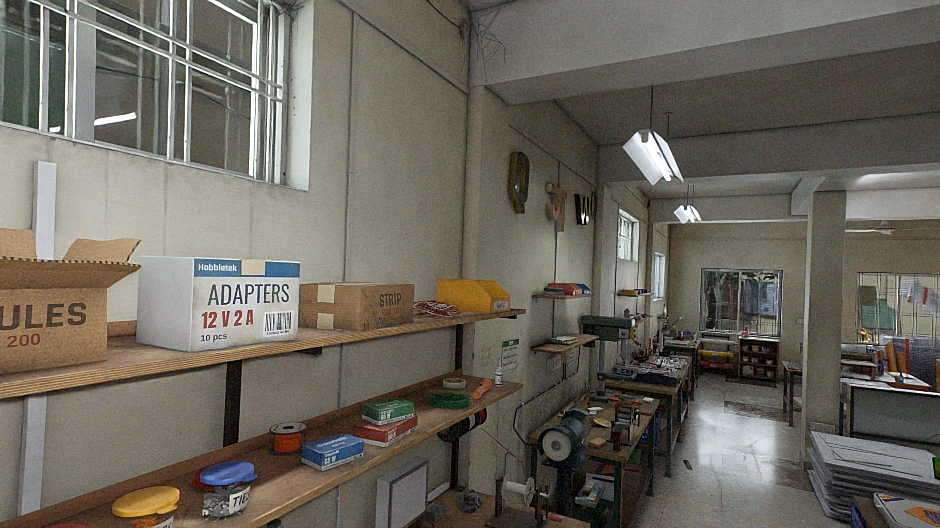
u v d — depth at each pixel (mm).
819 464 4287
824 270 4794
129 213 1022
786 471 4815
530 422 3171
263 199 1305
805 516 3913
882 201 6164
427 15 1968
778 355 8982
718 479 4538
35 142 888
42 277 638
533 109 3040
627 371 3969
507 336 2793
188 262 823
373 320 1201
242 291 891
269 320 943
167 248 1090
